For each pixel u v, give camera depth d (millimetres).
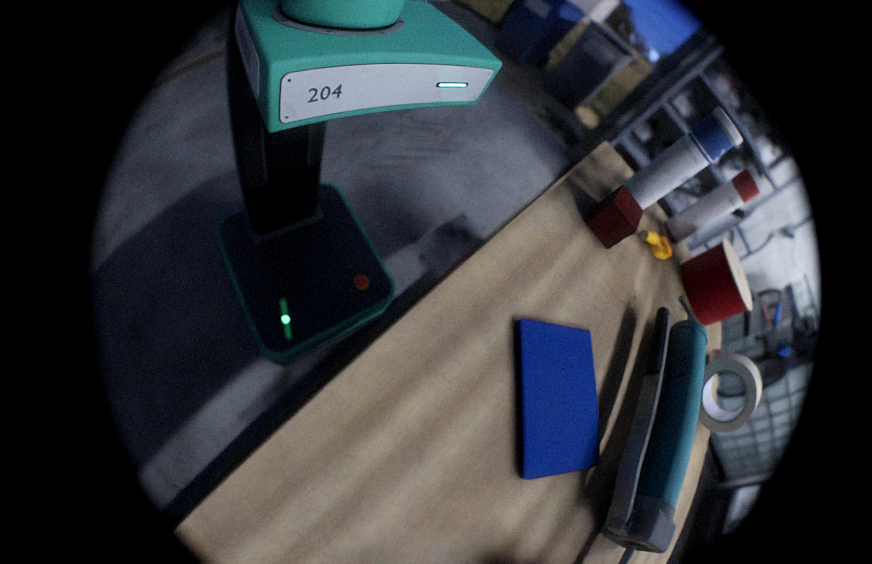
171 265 846
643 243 440
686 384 277
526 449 214
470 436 208
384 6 209
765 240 1481
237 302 936
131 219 783
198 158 1017
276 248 828
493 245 286
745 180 334
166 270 830
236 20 225
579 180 415
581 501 223
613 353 307
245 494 131
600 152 504
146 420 620
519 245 301
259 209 696
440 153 1656
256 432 816
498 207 1684
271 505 136
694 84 1296
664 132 1676
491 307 258
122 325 670
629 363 315
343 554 140
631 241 420
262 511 131
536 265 302
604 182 455
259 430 823
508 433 221
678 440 235
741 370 288
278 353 733
